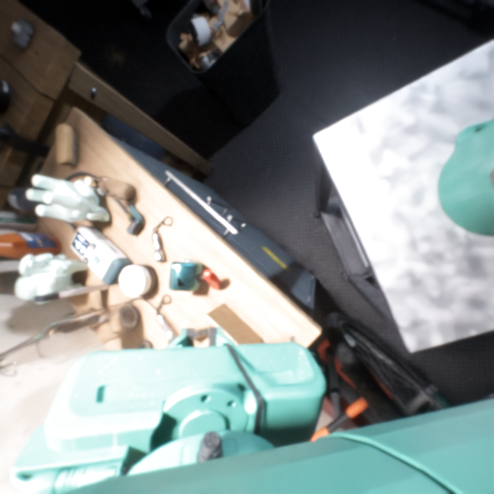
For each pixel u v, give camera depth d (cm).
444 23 102.1
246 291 42.9
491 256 30.7
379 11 109.8
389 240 34.3
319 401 15.9
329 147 36.5
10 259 61.1
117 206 51.3
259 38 85.3
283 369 18.6
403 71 107.5
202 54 88.2
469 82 30.9
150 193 48.7
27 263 43.2
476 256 31.2
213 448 8.9
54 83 53.0
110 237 52.1
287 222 125.1
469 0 91.4
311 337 39.7
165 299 48.1
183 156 109.1
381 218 34.6
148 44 149.2
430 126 32.4
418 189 33.1
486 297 30.9
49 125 61.1
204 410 14.4
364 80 112.6
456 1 100.5
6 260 60.1
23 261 42.8
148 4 148.8
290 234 124.8
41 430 13.0
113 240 51.8
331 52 116.7
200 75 85.3
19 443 35.9
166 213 47.6
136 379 15.9
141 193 49.4
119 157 51.0
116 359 17.5
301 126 121.9
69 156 52.1
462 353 102.9
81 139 54.3
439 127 32.1
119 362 17.3
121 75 156.0
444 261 32.3
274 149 126.3
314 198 120.8
